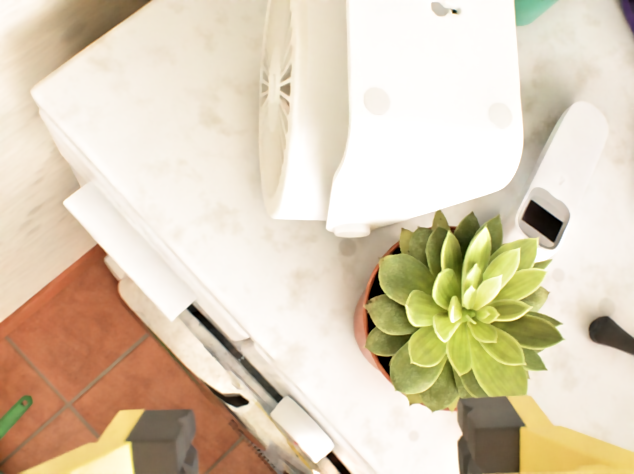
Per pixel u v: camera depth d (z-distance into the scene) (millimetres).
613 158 525
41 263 1017
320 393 447
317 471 623
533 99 519
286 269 456
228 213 454
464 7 312
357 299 463
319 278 460
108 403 1213
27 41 491
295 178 349
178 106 460
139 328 1247
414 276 373
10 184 683
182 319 656
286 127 354
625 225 517
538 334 361
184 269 469
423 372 367
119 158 446
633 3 532
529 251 374
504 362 356
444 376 375
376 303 374
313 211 377
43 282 1124
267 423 616
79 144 444
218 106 466
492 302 367
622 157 527
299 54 324
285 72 357
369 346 371
